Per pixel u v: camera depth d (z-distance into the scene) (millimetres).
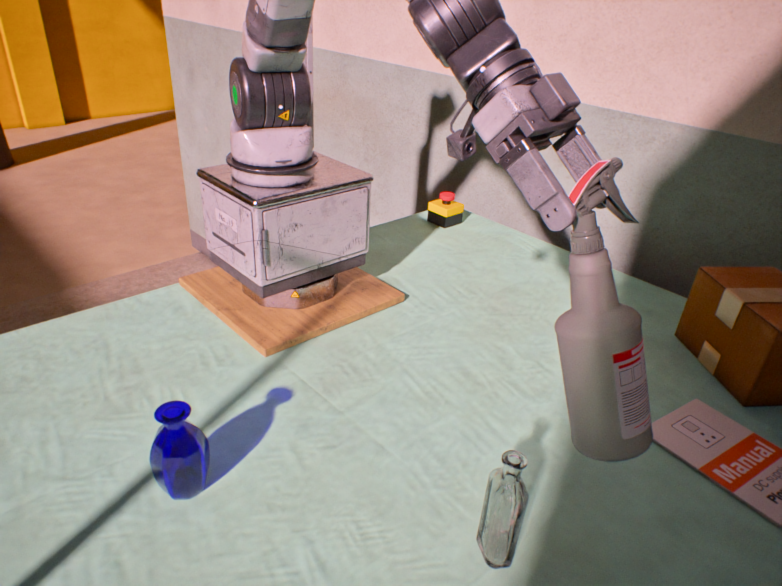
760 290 1009
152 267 3239
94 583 649
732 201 1286
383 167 2063
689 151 1317
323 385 971
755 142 1219
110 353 1018
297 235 1047
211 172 1071
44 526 710
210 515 736
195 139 3034
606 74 1397
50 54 5670
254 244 1013
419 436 878
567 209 513
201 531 715
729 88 1222
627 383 561
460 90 1719
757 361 942
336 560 690
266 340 1042
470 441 874
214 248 1135
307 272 1110
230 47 2528
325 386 969
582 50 1421
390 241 1483
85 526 713
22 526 708
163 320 1117
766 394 964
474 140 636
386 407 931
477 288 1290
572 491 800
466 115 1732
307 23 881
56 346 1028
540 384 1002
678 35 1260
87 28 5791
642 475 832
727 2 1178
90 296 2939
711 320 1051
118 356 1011
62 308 2830
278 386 963
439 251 1446
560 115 546
